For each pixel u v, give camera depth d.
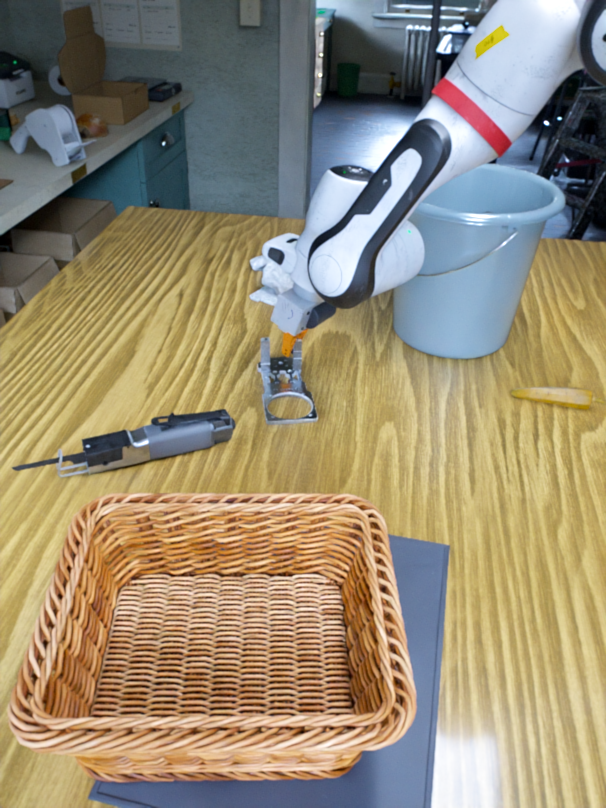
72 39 2.138
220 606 0.743
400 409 1.083
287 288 1.383
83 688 0.636
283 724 0.545
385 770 0.620
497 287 1.119
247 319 1.311
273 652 0.707
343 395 1.111
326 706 0.654
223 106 2.718
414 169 0.789
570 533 0.872
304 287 1.026
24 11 2.651
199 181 2.899
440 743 0.644
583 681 0.701
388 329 1.295
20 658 0.704
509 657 0.722
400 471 0.961
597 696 0.688
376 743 0.537
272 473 0.950
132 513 0.760
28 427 1.019
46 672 0.577
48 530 0.851
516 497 0.924
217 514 0.763
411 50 6.808
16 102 2.368
